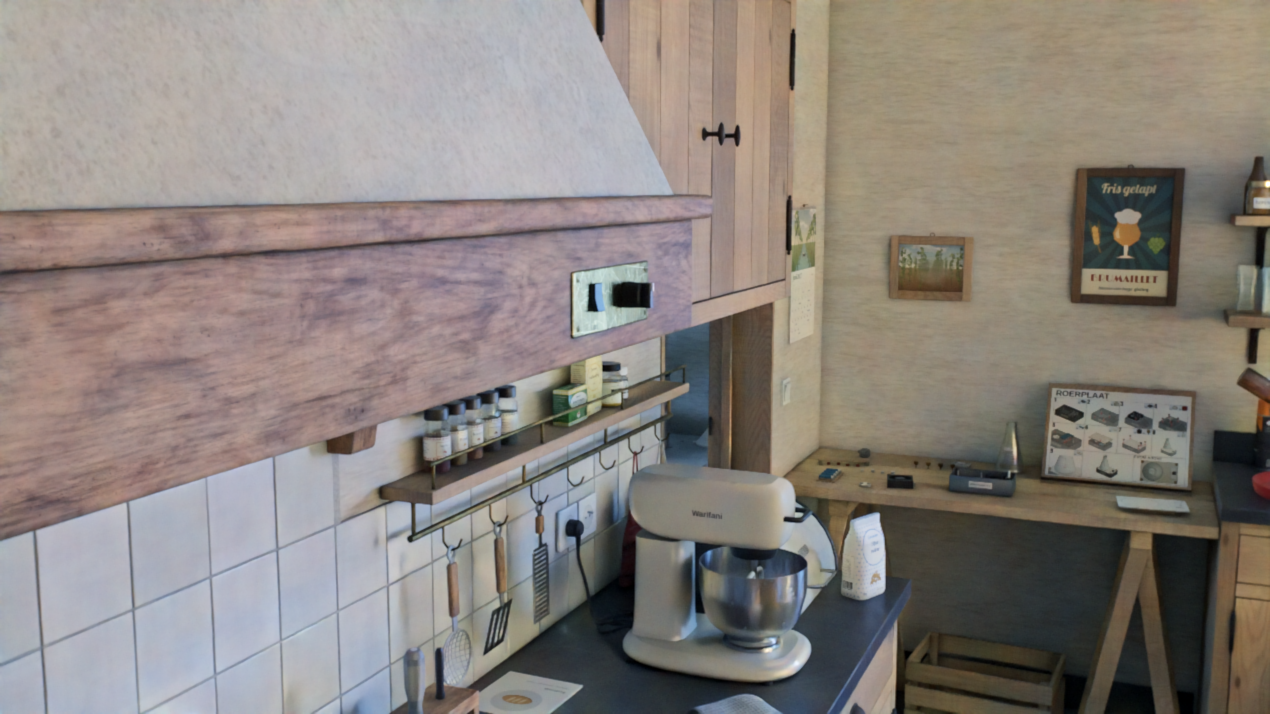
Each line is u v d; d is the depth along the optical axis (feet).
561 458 8.104
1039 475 13.309
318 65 3.097
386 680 6.329
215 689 5.157
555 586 8.127
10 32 2.257
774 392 12.810
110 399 2.281
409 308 3.186
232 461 2.597
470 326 3.478
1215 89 12.598
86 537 4.467
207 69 2.714
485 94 3.856
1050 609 13.897
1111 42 12.921
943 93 13.647
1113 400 13.068
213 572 5.098
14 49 2.253
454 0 3.868
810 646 7.583
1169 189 12.841
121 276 2.289
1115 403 13.050
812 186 13.762
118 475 2.309
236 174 2.691
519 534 7.612
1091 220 13.175
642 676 7.299
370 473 6.157
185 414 2.462
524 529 7.670
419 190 3.336
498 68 3.994
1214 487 12.668
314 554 5.717
